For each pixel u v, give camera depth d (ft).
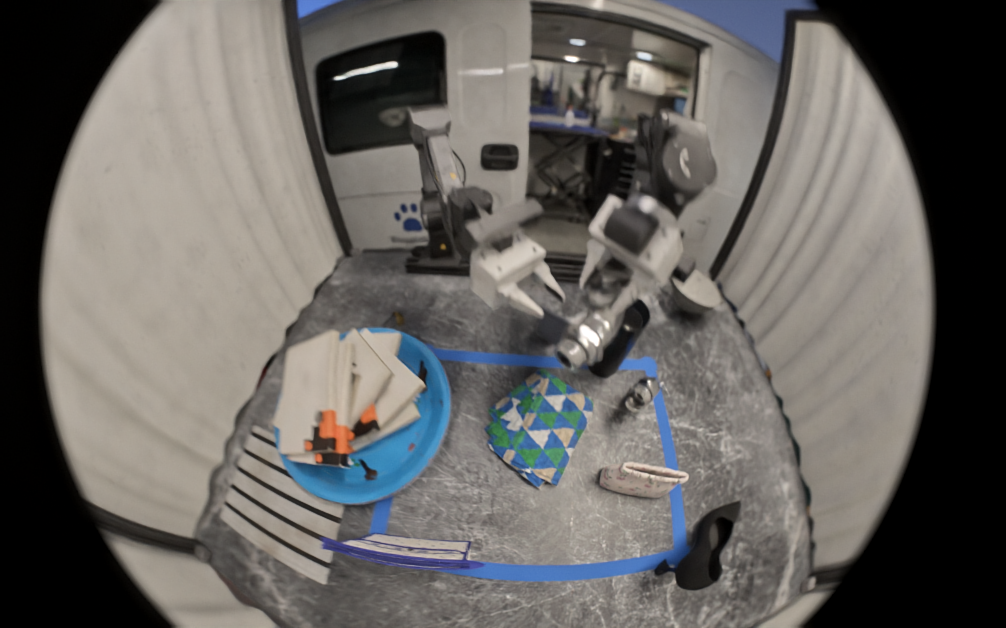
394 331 1.957
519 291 1.113
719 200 3.978
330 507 1.117
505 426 1.467
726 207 4.031
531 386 1.668
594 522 1.086
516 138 3.708
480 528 1.109
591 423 1.523
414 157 4.040
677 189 0.625
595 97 6.861
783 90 0.852
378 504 1.176
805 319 1.210
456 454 1.419
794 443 1.454
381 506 1.169
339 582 0.801
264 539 0.864
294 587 0.702
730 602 0.469
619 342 1.459
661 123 0.712
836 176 0.689
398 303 2.340
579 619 0.686
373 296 2.417
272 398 1.605
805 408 1.073
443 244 2.450
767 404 1.378
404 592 0.822
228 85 0.886
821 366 0.986
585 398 1.547
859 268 0.635
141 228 0.625
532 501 1.209
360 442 1.349
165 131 0.576
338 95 3.587
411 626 0.675
